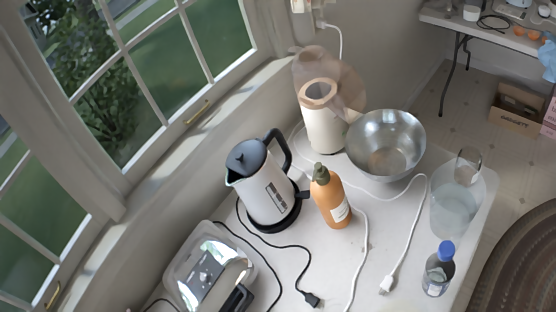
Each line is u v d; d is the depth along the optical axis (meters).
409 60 1.858
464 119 2.050
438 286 0.539
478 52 2.348
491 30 1.429
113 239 0.456
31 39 0.207
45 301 0.270
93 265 0.401
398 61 1.710
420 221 0.759
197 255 0.588
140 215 0.516
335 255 0.702
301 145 0.947
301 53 0.899
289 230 0.748
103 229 0.472
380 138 0.919
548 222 1.487
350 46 1.211
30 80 0.222
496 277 1.318
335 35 1.091
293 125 1.010
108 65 0.415
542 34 1.399
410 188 0.827
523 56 2.131
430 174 0.856
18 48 0.184
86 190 0.389
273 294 0.631
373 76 1.495
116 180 0.498
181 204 0.678
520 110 2.039
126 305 0.515
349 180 0.852
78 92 0.355
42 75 0.252
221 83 0.747
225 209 0.788
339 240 0.729
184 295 0.519
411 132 0.881
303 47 0.915
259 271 0.669
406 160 0.887
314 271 0.674
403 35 1.645
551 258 1.348
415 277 0.661
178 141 0.658
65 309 0.304
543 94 2.221
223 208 0.790
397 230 0.744
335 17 1.048
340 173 0.869
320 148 0.888
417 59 1.981
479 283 1.307
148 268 0.592
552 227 1.464
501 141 1.904
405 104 2.037
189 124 0.685
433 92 2.252
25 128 0.231
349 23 1.143
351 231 0.746
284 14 0.801
